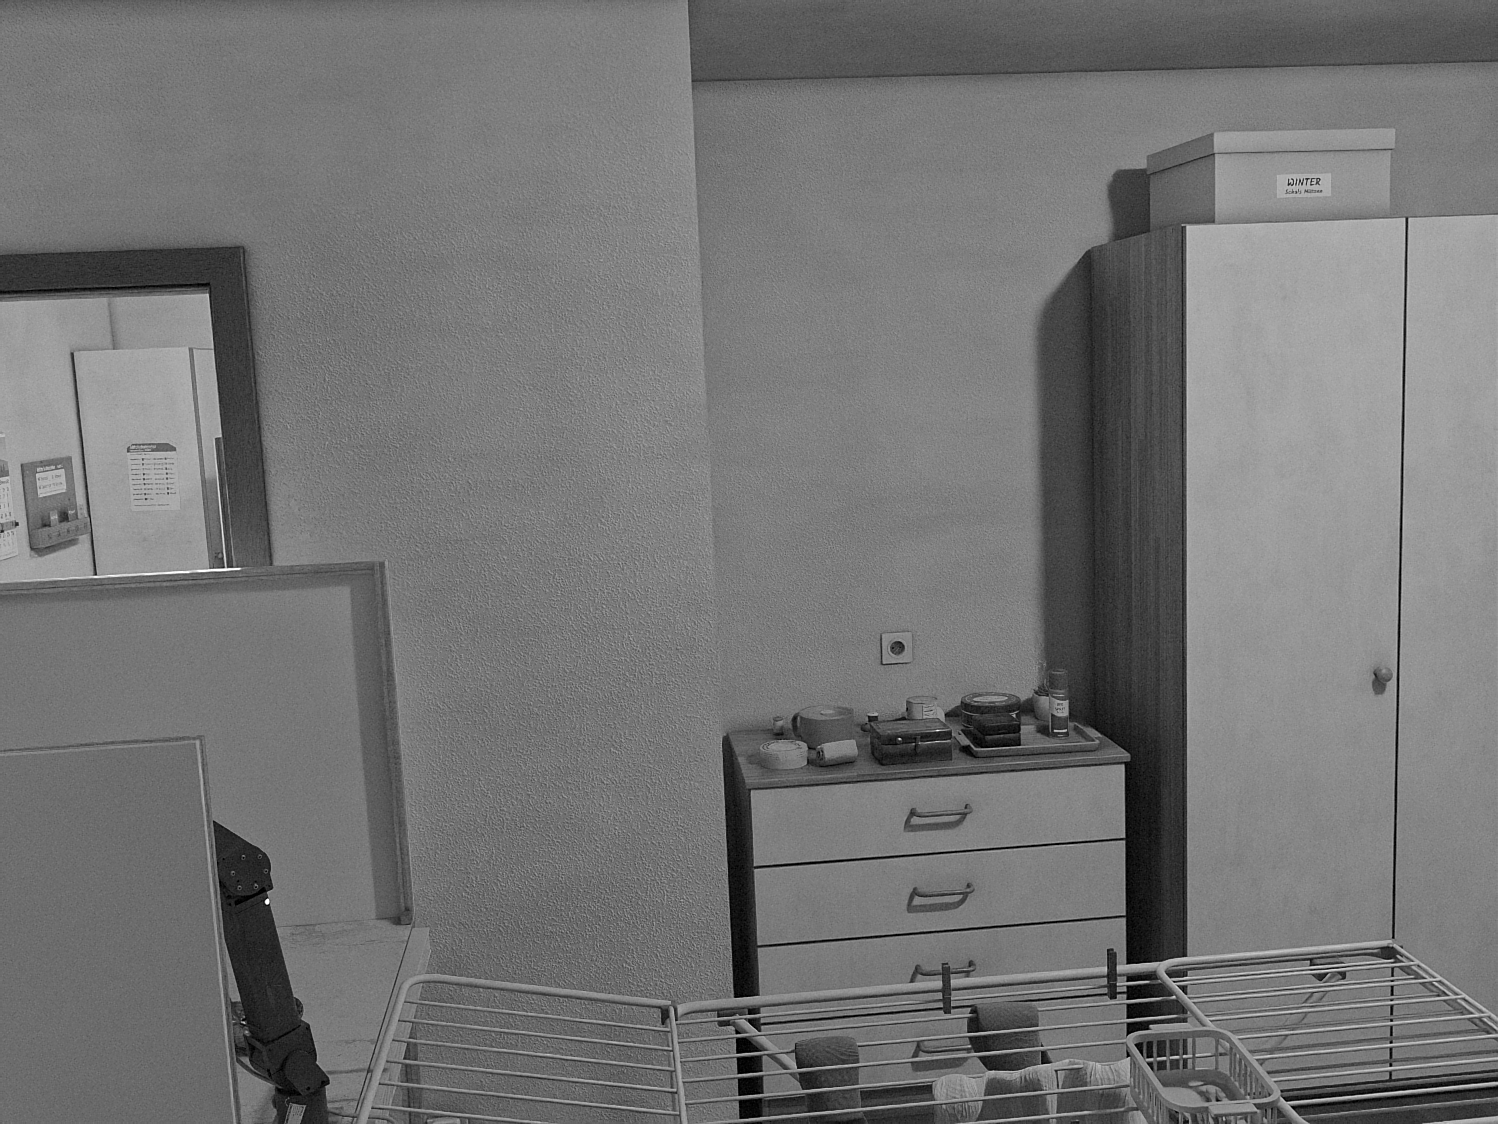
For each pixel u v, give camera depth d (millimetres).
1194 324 3011
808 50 3133
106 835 1226
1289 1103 1634
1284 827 3181
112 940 1238
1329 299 3033
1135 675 3410
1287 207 3132
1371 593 3129
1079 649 3704
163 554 6266
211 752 2428
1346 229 3017
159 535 6254
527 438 2643
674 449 2673
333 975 2268
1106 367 3489
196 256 2529
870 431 3575
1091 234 3566
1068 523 3657
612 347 2637
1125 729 3498
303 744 2444
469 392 2622
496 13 2540
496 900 2752
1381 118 3601
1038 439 3621
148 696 2405
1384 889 3225
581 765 2734
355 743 2454
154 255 2522
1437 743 3191
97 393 6151
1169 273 3075
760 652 3621
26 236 2511
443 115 2554
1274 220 3131
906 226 3517
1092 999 3349
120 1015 1248
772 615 3611
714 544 3573
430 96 2548
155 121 2507
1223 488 3064
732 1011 1997
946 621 3659
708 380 3518
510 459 2645
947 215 3524
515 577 2674
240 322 2551
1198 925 3191
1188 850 3165
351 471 2619
